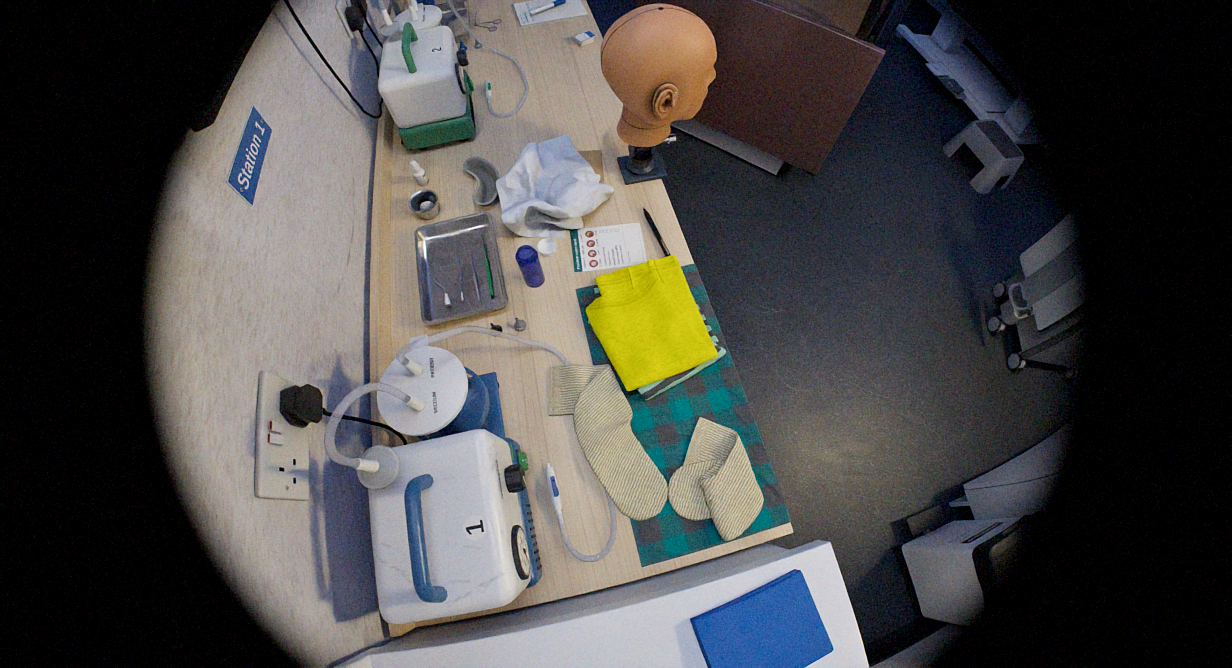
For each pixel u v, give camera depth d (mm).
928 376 1508
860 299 1645
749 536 617
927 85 2282
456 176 914
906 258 1733
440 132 903
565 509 633
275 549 380
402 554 433
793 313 1617
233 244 423
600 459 652
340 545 495
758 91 1583
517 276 806
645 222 862
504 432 665
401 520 449
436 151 948
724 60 1557
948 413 1446
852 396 1477
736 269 1699
